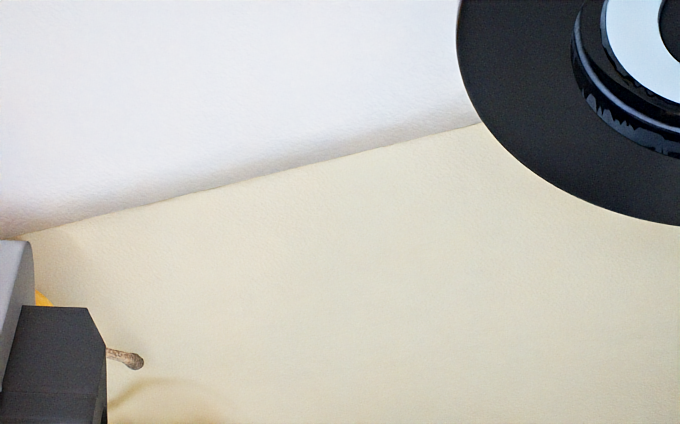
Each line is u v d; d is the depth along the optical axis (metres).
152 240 0.431
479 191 0.407
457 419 0.478
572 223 0.412
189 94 0.388
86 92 0.390
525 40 0.323
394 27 0.367
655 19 0.327
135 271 0.440
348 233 0.422
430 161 0.400
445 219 0.415
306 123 0.392
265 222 0.422
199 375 0.472
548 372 0.458
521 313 0.440
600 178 0.350
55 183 0.415
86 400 0.137
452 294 0.437
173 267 0.438
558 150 0.345
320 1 0.363
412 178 0.405
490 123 0.341
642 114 0.344
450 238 0.420
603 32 0.330
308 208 0.416
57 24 0.375
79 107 0.394
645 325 0.440
